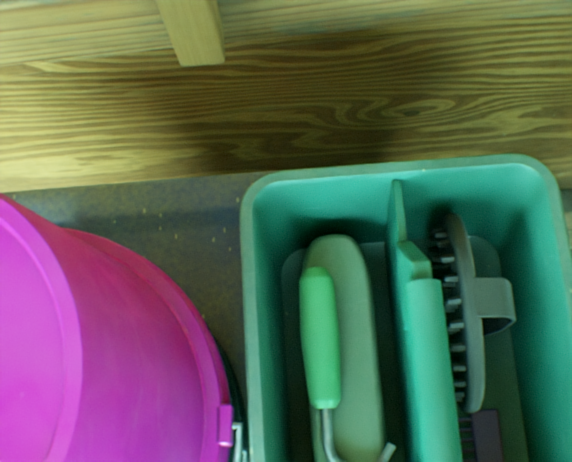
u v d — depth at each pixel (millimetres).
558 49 817
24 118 882
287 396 615
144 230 683
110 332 369
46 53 691
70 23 651
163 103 873
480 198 592
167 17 578
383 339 637
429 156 1058
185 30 599
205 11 574
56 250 354
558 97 919
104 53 698
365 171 554
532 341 578
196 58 646
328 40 776
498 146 1041
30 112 870
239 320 654
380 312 644
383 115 937
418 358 442
